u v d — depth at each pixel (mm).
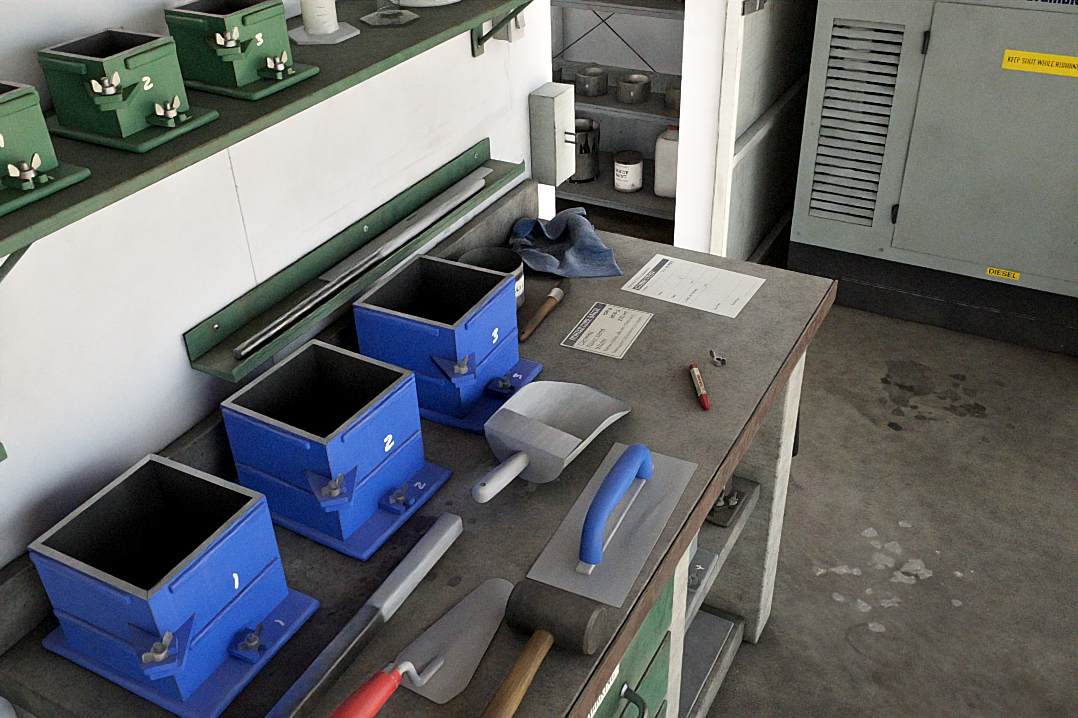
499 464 1367
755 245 3569
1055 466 2632
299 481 1217
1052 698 2036
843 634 2187
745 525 2009
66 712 1056
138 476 1127
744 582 2090
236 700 1056
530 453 1304
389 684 986
